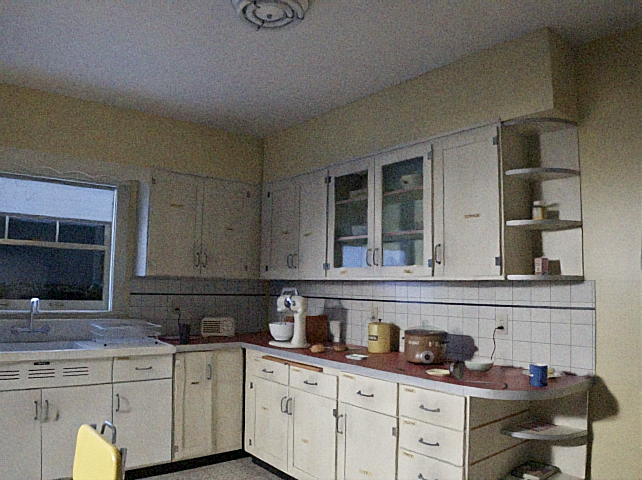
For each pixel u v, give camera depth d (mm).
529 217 2528
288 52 2604
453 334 2880
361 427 2575
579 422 2219
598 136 2290
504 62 2402
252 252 4067
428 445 2213
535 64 2266
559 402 2307
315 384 2876
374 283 3428
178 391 3251
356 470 2578
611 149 2238
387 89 3051
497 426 2224
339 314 3694
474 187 2486
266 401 3303
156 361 3169
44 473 2677
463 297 2845
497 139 2383
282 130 3969
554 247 2429
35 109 3062
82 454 1532
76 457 1571
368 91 3126
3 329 3056
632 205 2149
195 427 3318
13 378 2621
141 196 3669
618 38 2224
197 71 2848
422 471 2226
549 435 2129
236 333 4167
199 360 3373
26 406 2651
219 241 3865
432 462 2186
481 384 2105
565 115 2276
